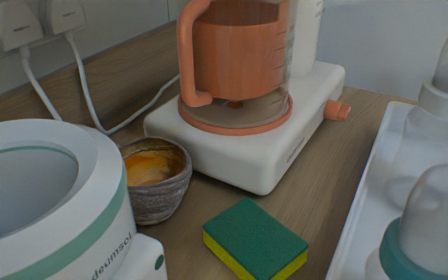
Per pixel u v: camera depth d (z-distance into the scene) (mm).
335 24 639
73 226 175
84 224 178
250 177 370
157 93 600
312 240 346
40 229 167
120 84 532
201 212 376
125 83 541
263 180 366
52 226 170
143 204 323
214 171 394
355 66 659
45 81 423
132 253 223
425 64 602
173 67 639
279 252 305
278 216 372
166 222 364
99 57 486
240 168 371
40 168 254
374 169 430
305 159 452
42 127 243
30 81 420
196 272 316
